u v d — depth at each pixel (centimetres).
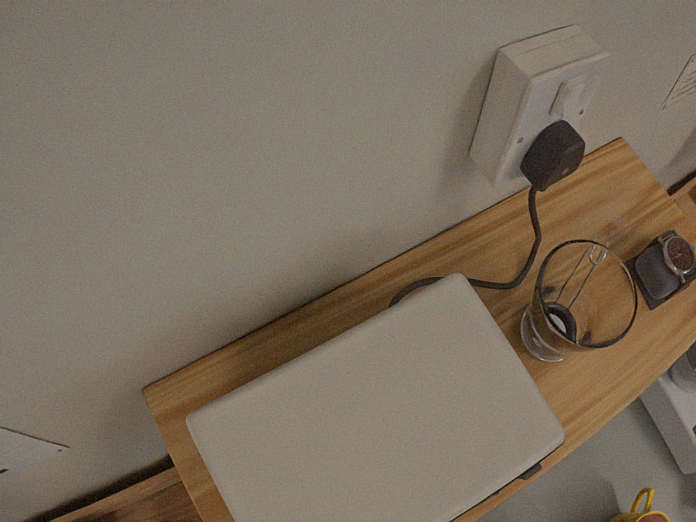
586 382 41.6
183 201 25.5
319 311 44.7
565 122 31.6
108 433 47.3
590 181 50.2
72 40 14.7
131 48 16.4
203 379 42.3
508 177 35.7
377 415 31.3
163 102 19.5
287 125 24.9
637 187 50.0
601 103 42.5
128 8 15.0
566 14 27.9
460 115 32.3
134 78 17.7
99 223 23.2
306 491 29.3
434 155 35.1
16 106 15.3
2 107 14.9
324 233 36.4
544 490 70.1
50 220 21.0
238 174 26.1
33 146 17.2
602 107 43.4
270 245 33.9
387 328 33.6
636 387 41.1
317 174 29.9
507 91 29.2
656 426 73.1
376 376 32.3
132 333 33.6
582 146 31.2
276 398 31.8
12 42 13.2
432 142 33.5
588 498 69.0
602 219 48.3
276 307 42.7
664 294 42.3
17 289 23.2
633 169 51.0
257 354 43.2
